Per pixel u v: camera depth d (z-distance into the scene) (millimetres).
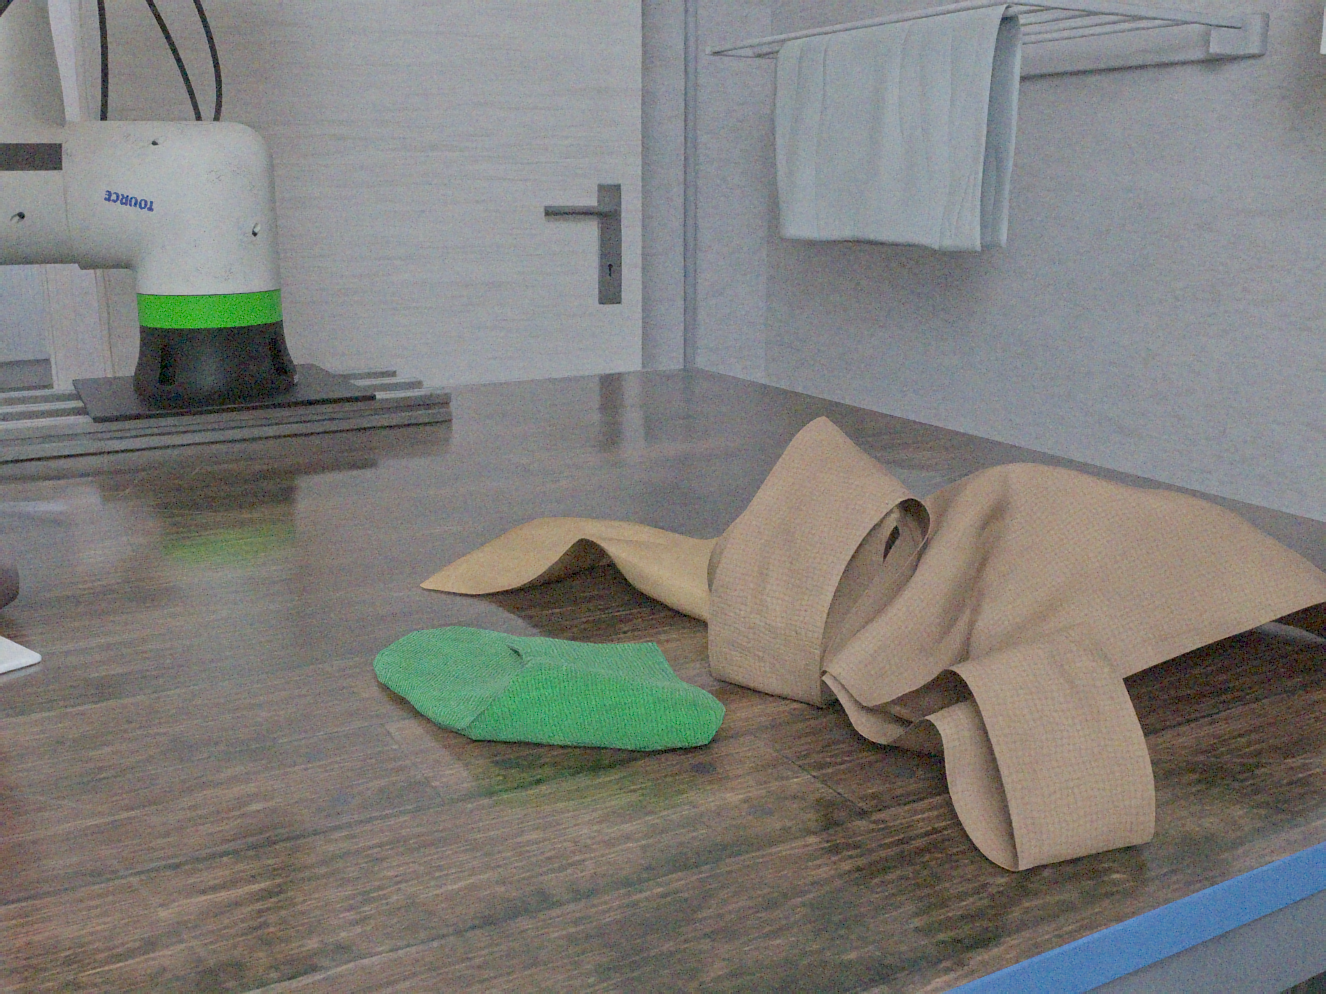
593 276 2173
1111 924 395
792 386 2633
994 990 373
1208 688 583
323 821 461
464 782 492
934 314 2221
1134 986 424
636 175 2150
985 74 1555
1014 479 583
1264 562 551
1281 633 656
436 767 504
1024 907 405
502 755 515
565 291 2168
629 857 437
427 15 2009
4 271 6873
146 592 722
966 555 548
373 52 2003
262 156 1173
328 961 376
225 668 608
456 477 1010
